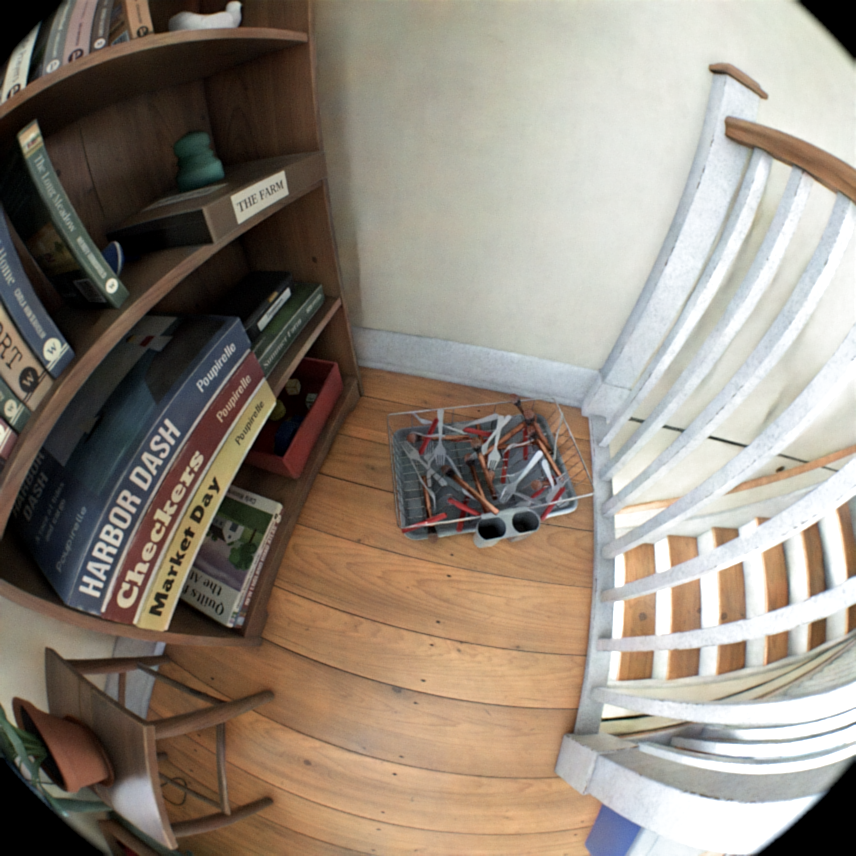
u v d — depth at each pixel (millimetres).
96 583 185
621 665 1360
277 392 547
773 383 700
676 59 240
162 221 280
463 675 552
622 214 548
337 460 869
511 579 685
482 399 1016
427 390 1033
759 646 877
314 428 771
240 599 516
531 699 511
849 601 81
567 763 369
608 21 233
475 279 777
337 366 835
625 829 166
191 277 522
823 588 746
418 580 683
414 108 479
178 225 284
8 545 126
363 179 623
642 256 604
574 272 691
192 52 159
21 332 122
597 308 746
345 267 828
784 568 1059
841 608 88
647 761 241
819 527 977
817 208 284
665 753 293
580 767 327
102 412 275
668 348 577
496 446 829
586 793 263
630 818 137
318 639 587
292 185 397
